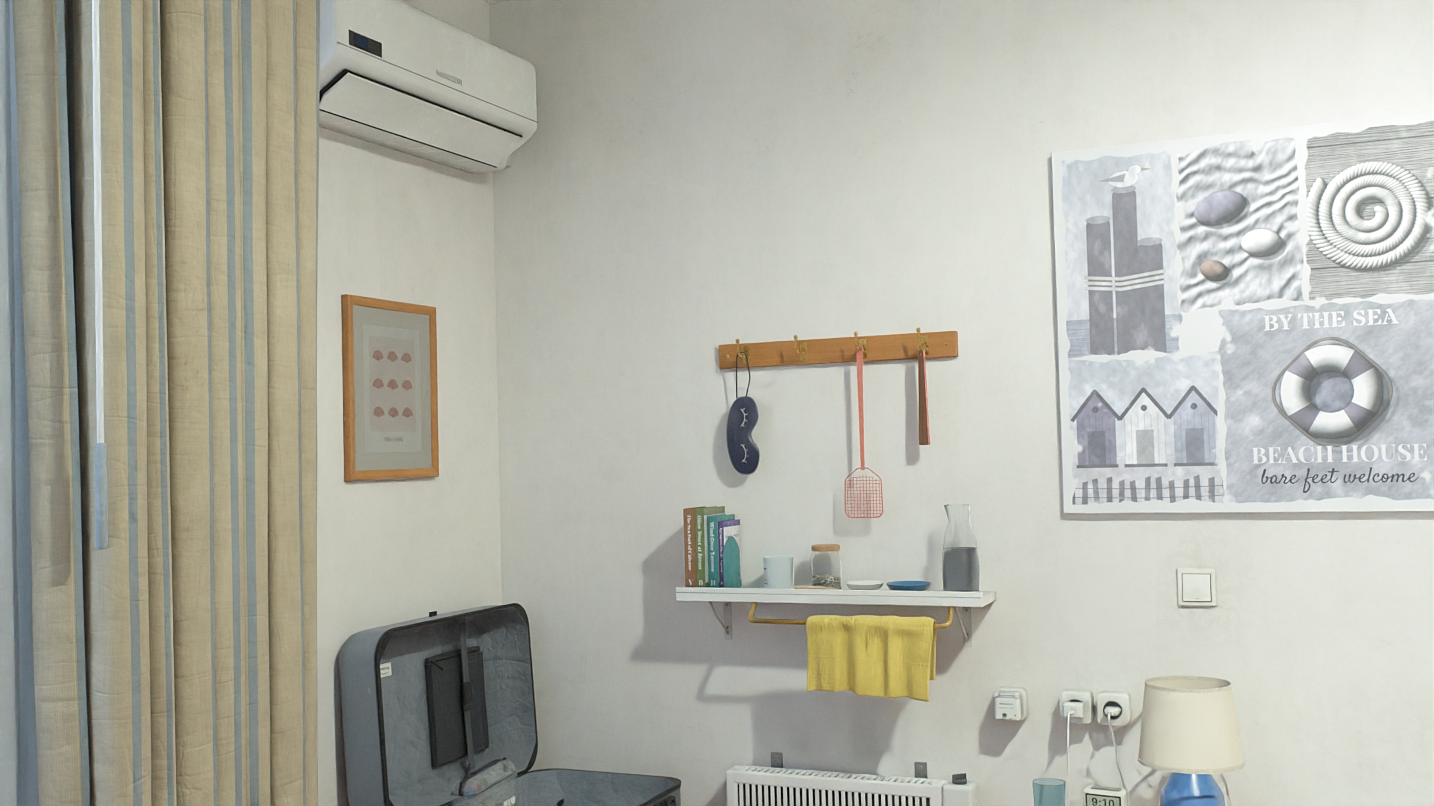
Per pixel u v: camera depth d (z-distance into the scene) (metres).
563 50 3.636
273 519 2.303
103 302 1.995
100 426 1.956
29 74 1.995
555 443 3.622
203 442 2.148
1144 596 3.024
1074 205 3.080
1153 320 3.008
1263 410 2.916
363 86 2.941
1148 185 3.018
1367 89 2.867
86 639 1.996
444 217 3.501
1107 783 3.048
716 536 3.305
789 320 3.368
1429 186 2.799
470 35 3.293
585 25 3.611
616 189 3.565
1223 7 2.983
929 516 3.219
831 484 3.317
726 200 3.441
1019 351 3.144
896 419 3.256
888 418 3.263
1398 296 2.818
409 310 3.320
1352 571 2.861
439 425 3.447
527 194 3.672
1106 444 3.043
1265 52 2.948
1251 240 2.932
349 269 3.148
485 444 3.634
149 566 2.058
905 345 3.234
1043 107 3.133
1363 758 2.845
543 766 3.618
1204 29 2.998
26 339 1.987
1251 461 2.924
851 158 3.313
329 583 3.044
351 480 3.099
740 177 3.427
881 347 3.257
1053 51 3.126
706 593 3.278
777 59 3.394
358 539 3.142
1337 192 2.867
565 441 3.611
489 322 3.674
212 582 2.161
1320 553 2.885
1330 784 2.869
